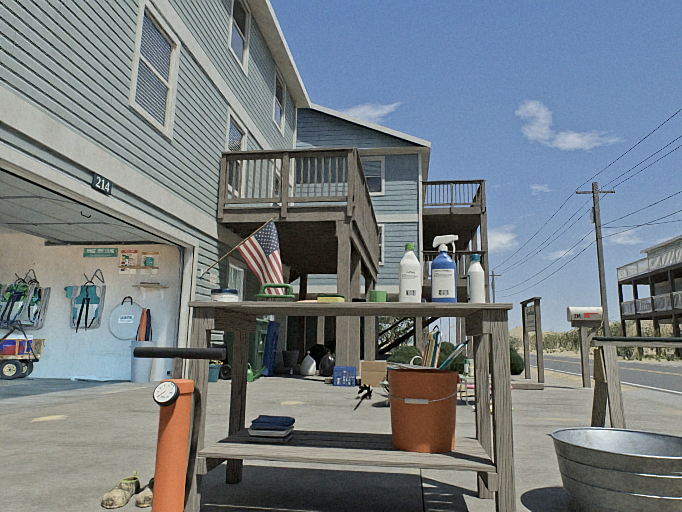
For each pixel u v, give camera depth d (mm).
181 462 1315
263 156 8612
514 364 10536
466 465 1656
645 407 5293
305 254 11570
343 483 2242
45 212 6102
